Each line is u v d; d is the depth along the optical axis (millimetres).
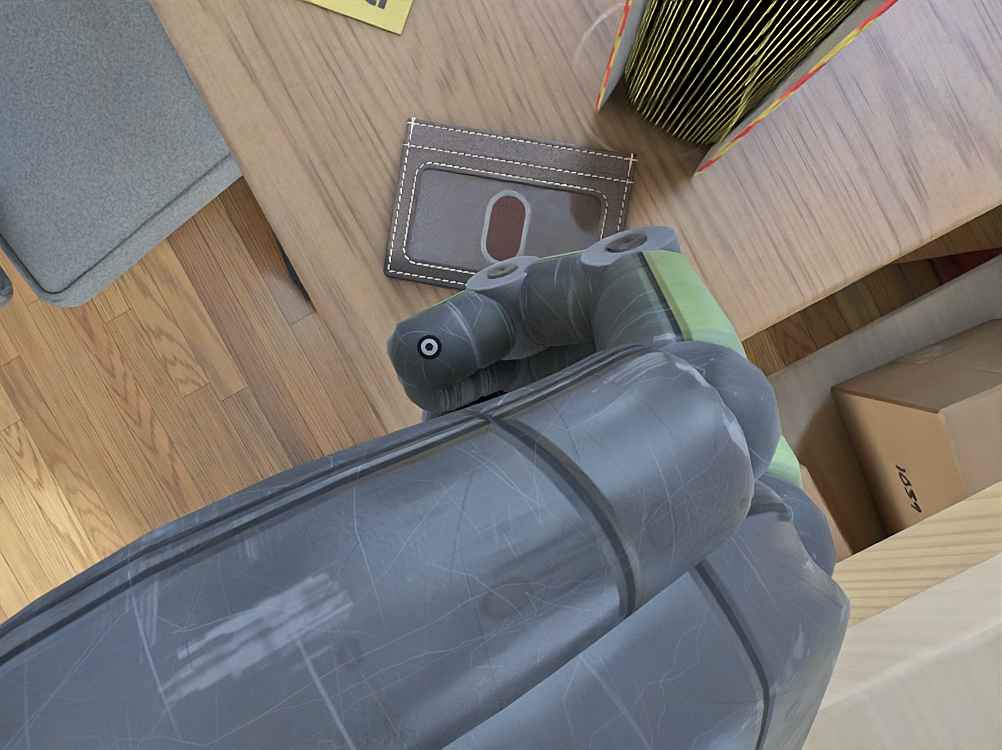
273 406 1060
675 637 50
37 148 569
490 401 53
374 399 294
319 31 281
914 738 172
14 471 1098
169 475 1081
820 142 273
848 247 276
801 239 277
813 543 62
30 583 1115
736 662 51
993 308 694
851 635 193
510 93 279
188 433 1073
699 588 52
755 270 279
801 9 160
